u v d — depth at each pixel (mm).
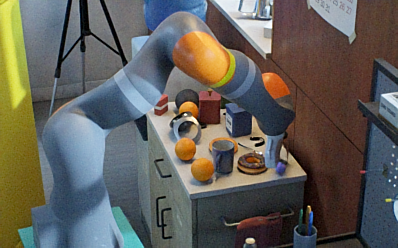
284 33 2782
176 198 2834
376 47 2138
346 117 2383
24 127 3517
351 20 2256
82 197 2170
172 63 2164
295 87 2749
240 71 2190
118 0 4946
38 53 4956
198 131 2868
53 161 2116
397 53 2032
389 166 2043
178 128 2936
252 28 3159
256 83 2255
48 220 2224
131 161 4396
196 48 2046
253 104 2283
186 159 2747
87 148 2100
